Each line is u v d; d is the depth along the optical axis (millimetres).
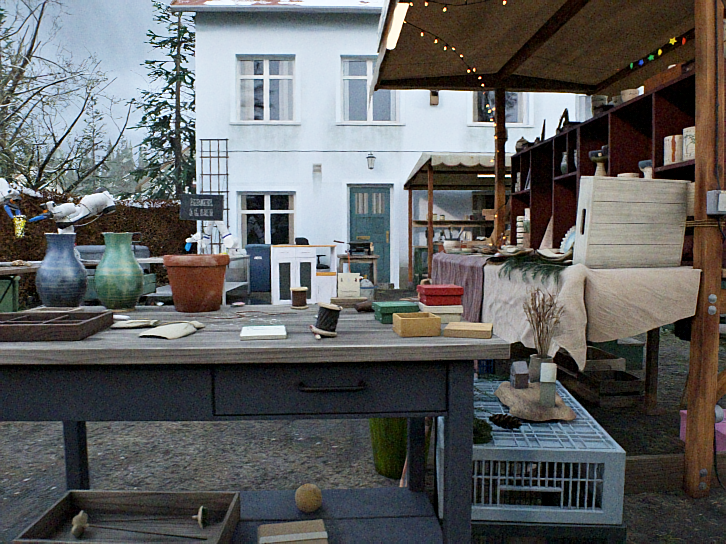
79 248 7463
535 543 1288
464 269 3134
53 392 834
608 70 3683
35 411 834
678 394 3080
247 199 10226
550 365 1348
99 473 2059
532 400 1396
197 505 1187
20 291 7353
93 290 5623
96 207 3988
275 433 2526
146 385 842
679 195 1877
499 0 2686
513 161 4060
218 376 845
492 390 1601
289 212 10256
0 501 1805
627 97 2520
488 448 1143
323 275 7451
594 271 1743
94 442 2386
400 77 3963
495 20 2944
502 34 3184
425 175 9337
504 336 2396
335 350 813
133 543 973
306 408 855
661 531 1610
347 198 10291
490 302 2589
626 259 1864
